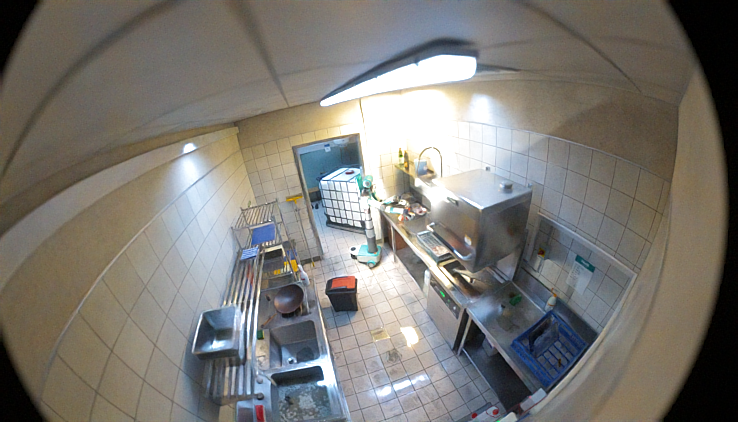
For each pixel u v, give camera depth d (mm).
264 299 2283
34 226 172
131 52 140
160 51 182
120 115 328
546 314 1329
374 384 2006
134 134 639
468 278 2236
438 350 2239
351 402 1838
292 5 204
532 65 661
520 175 1688
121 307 540
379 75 829
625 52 152
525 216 1557
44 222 220
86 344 280
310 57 504
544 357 1082
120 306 536
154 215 963
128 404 314
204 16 157
